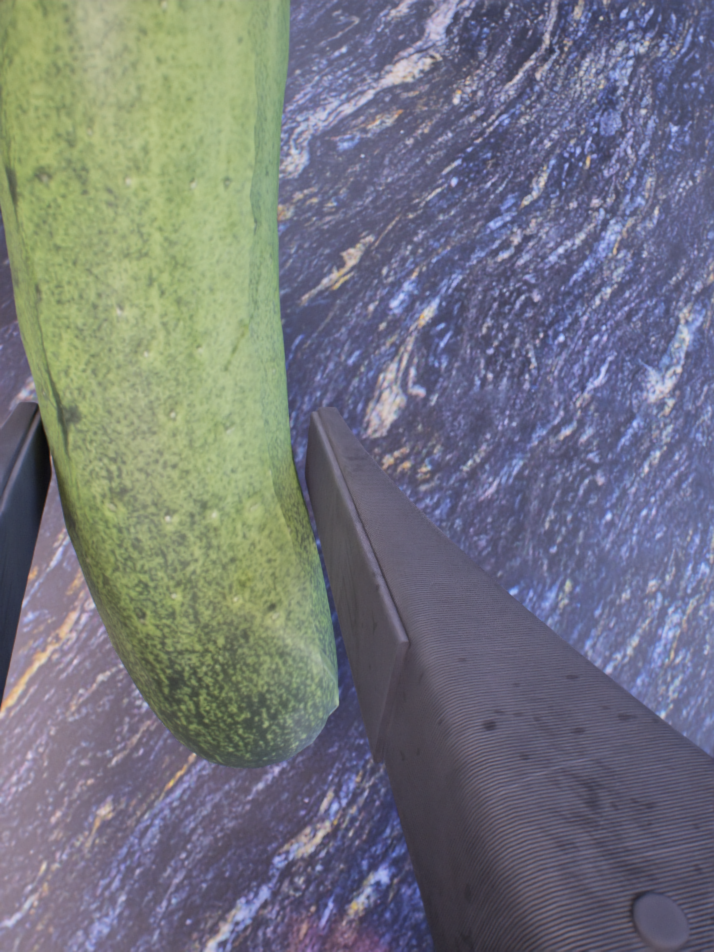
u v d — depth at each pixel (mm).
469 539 201
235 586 110
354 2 258
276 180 110
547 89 265
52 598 172
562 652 77
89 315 96
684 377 236
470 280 228
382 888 168
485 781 62
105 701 167
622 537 212
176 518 104
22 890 151
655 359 235
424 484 203
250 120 98
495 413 215
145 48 85
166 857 160
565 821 58
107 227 92
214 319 102
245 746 120
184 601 108
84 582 175
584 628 200
